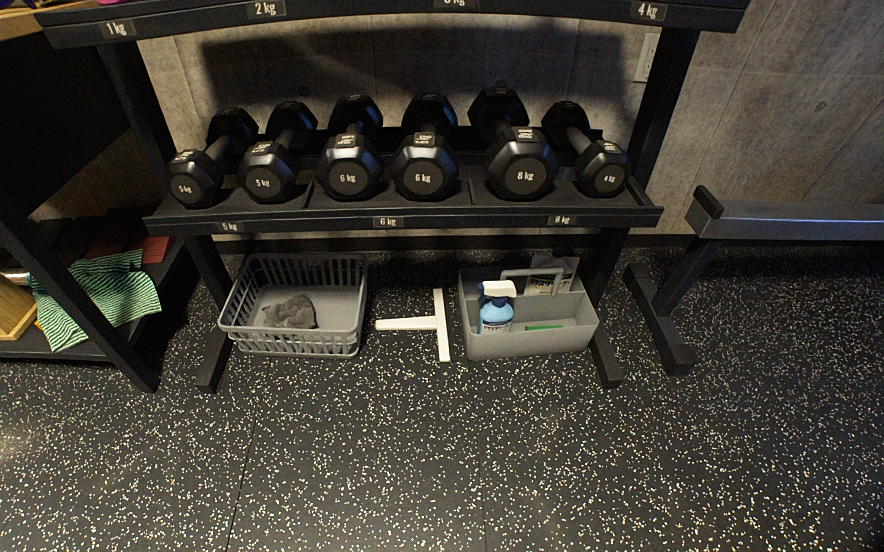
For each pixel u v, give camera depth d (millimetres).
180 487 745
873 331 984
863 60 833
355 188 659
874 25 781
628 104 941
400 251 1281
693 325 1032
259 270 1231
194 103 931
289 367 974
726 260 1224
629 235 1241
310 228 677
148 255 1020
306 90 925
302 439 837
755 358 938
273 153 627
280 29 821
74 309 675
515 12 445
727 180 1087
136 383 867
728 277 1165
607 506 710
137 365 845
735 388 879
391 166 646
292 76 899
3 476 745
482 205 652
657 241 1258
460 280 1032
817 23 780
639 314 1070
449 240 1255
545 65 883
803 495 692
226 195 717
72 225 1112
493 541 679
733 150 1016
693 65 859
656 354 970
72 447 795
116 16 429
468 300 985
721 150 1018
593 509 709
